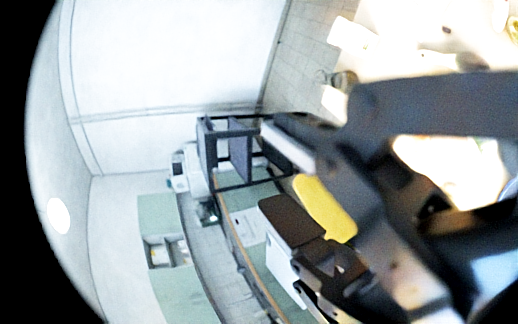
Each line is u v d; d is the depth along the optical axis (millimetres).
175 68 1759
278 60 2319
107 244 952
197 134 1859
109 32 924
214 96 2304
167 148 2305
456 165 304
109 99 1339
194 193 2233
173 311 717
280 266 896
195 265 1435
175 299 858
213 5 1551
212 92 2251
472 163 265
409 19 359
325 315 51
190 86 2016
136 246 1264
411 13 348
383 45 450
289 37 2080
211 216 1958
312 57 1786
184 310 797
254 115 2254
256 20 1948
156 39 1403
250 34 2034
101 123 1373
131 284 776
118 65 1233
